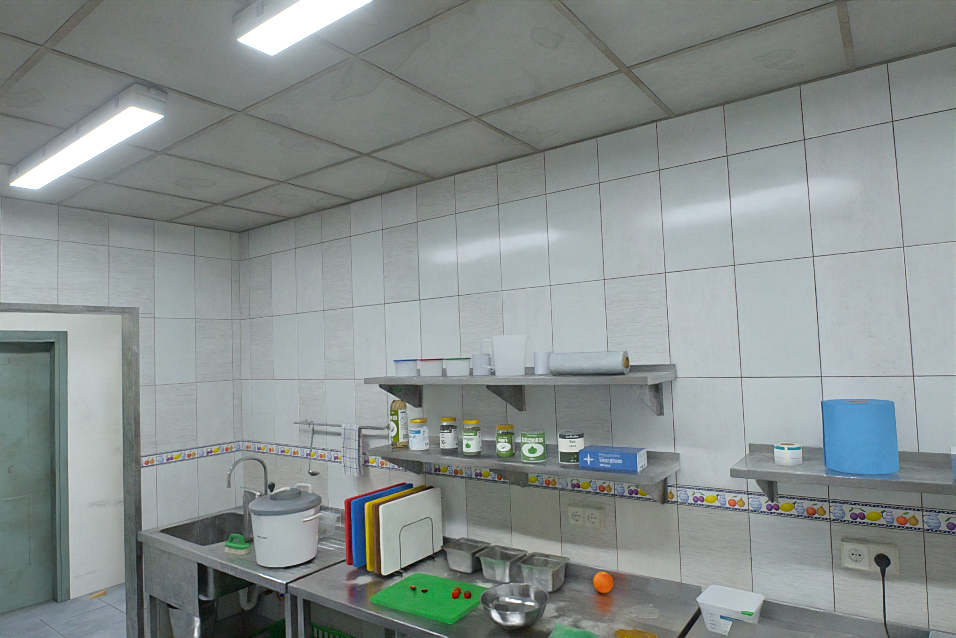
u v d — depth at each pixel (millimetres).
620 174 2375
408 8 1473
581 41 1666
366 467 3211
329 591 2372
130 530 3366
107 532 4751
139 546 3341
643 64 1809
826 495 1921
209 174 2721
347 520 2619
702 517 2156
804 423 1965
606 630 1955
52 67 1673
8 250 2921
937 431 1751
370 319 3216
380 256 3180
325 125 2203
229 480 3405
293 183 2922
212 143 2334
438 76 1847
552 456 2400
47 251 3062
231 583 3099
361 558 2613
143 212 3353
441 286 2921
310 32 1564
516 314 2657
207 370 3753
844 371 1900
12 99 1860
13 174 2473
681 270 2223
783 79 1948
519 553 2502
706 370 2160
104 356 4823
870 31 1650
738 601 1900
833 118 1932
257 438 3821
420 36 1607
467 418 2808
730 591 1980
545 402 2559
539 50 1709
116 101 1854
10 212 2936
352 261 3312
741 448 2082
